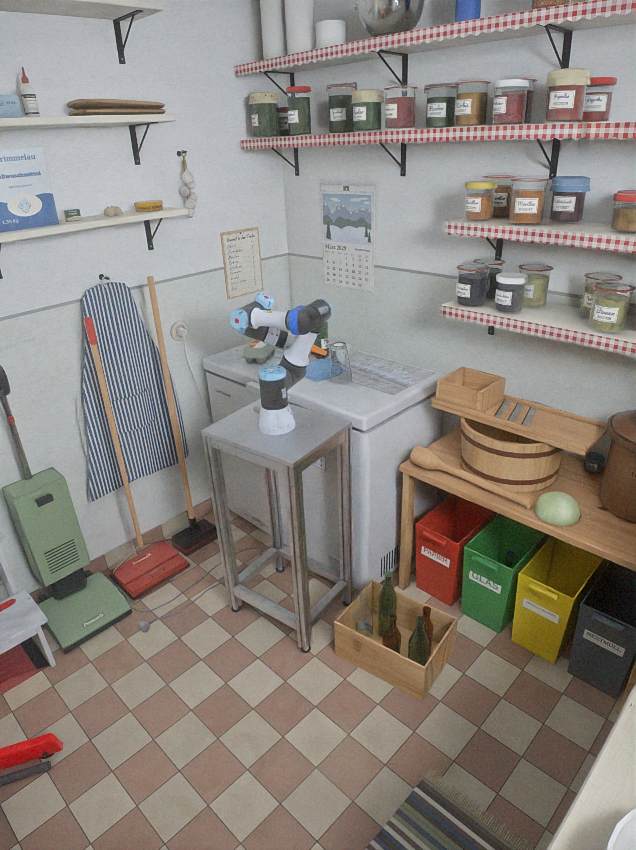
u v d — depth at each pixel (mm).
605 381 1859
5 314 1883
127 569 2400
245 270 2570
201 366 2558
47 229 1716
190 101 2131
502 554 2280
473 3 1565
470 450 1881
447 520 2356
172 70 2040
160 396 2394
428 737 1721
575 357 1904
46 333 2004
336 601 2130
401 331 2407
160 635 2141
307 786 1599
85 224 1797
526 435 1776
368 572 2203
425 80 1920
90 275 2060
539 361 2004
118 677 1969
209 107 2196
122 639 2128
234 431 1850
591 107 1496
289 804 1554
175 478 2642
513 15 1416
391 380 2144
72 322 2063
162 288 2294
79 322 2082
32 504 1976
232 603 2213
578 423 1811
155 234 2199
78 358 2122
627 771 757
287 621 2023
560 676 1894
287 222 2658
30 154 1657
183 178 2160
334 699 1861
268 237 2616
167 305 2335
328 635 2112
